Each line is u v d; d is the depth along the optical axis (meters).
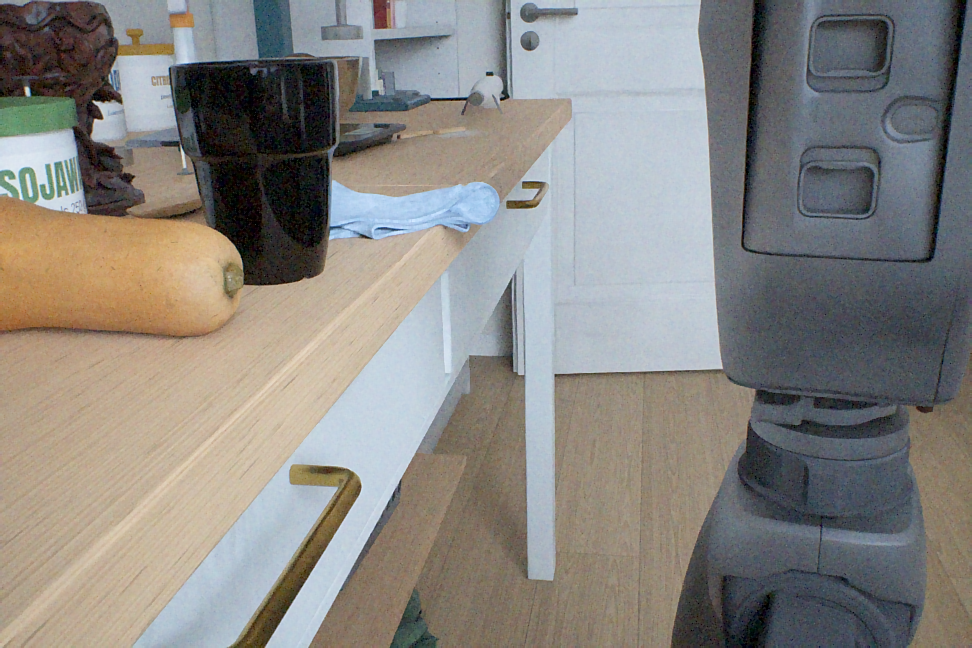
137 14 1.477
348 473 0.433
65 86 0.622
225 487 0.300
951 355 0.435
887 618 0.494
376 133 0.960
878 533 0.485
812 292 0.427
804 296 0.430
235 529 0.383
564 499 2.112
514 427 2.498
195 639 0.351
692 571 0.691
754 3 0.404
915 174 0.395
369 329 0.452
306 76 0.433
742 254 0.435
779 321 0.446
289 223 0.453
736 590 0.520
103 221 0.381
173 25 1.311
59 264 0.369
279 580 0.350
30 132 0.455
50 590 0.214
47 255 0.370
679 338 2.805
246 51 1.732
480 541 1.950
